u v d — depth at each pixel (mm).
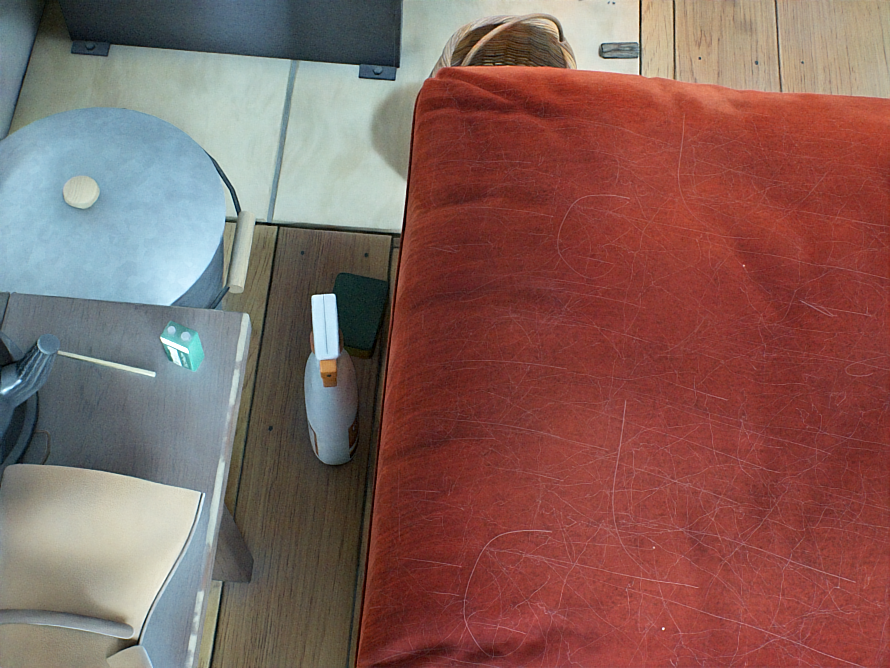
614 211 1060
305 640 1332
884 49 1733
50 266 1203
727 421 961
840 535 920
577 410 961
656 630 908
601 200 1066
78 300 1046
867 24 1753
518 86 1162
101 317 1039
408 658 944
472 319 1026
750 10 1756
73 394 1007
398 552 978
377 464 1081
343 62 1672
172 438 993
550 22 1723
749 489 939
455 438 983
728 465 945
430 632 936
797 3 1765
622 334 993
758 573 912
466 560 941
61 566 899
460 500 958
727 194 1079
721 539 919
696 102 1142
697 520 926
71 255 1208
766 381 982
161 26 1635
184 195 1252
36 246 1212
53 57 1663
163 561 904
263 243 1554
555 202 1068
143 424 997
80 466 979
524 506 938
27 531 910
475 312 1028
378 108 1645
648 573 914
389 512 1001
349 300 1485
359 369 1480
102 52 1663
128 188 1244
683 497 933
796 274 1029
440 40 1701
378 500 1029
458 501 959
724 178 1091
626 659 908
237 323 1042
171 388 1013
